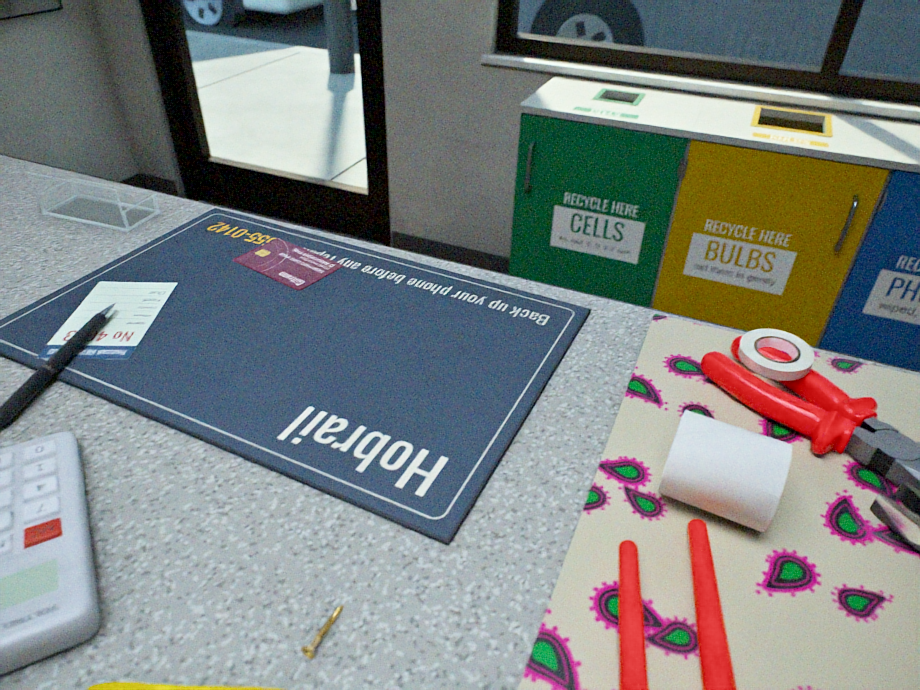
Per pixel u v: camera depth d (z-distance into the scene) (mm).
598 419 445
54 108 2410
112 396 446
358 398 451
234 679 300
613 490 393
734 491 349
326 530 366
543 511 381
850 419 426
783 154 1495
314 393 454
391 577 344
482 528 370
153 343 495
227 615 325
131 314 524
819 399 446
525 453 417
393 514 372
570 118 1640
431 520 370
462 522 371
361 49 2171
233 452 409
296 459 404
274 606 329
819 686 303
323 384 462
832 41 1658
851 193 1482
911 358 1623
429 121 2155
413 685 300
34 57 2300
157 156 2728
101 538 359
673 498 389
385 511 374
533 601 335
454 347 500
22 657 297
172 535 361
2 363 477
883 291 1565
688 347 510
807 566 354
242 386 458
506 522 374
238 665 305
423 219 2368
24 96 2302
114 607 327
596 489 393
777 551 361
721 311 1754
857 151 1455
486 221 2269
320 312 534
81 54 2453
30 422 429
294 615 325
